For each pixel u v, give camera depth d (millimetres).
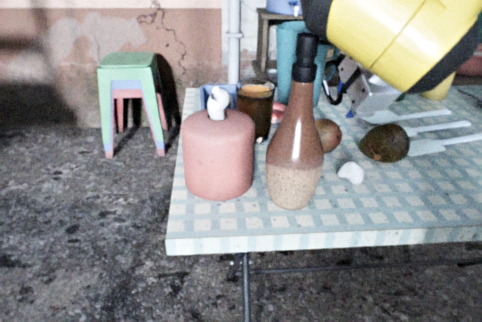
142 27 2092
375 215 549
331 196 589
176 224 524
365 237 526
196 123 547
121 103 2226
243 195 587
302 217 542
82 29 2071
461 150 729
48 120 2338
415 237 534
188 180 581
